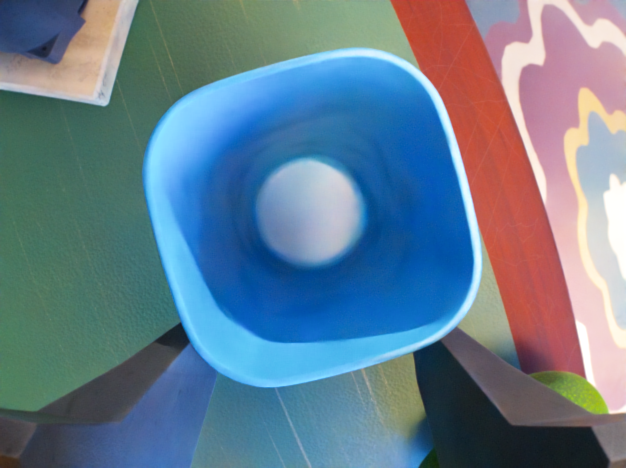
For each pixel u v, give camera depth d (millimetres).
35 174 192
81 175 192
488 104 191
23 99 189
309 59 90
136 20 187
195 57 189
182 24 187
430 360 106
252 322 122
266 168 180
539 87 922
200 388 106
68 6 155
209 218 128
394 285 131
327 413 200
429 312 104
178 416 94
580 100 923
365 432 200
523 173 193
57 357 198
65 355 198
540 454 60
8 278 195
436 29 189
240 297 131
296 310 139
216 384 199
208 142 116
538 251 195
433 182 107
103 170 192
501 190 194
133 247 194
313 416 200
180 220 105
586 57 916
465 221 94
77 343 197
